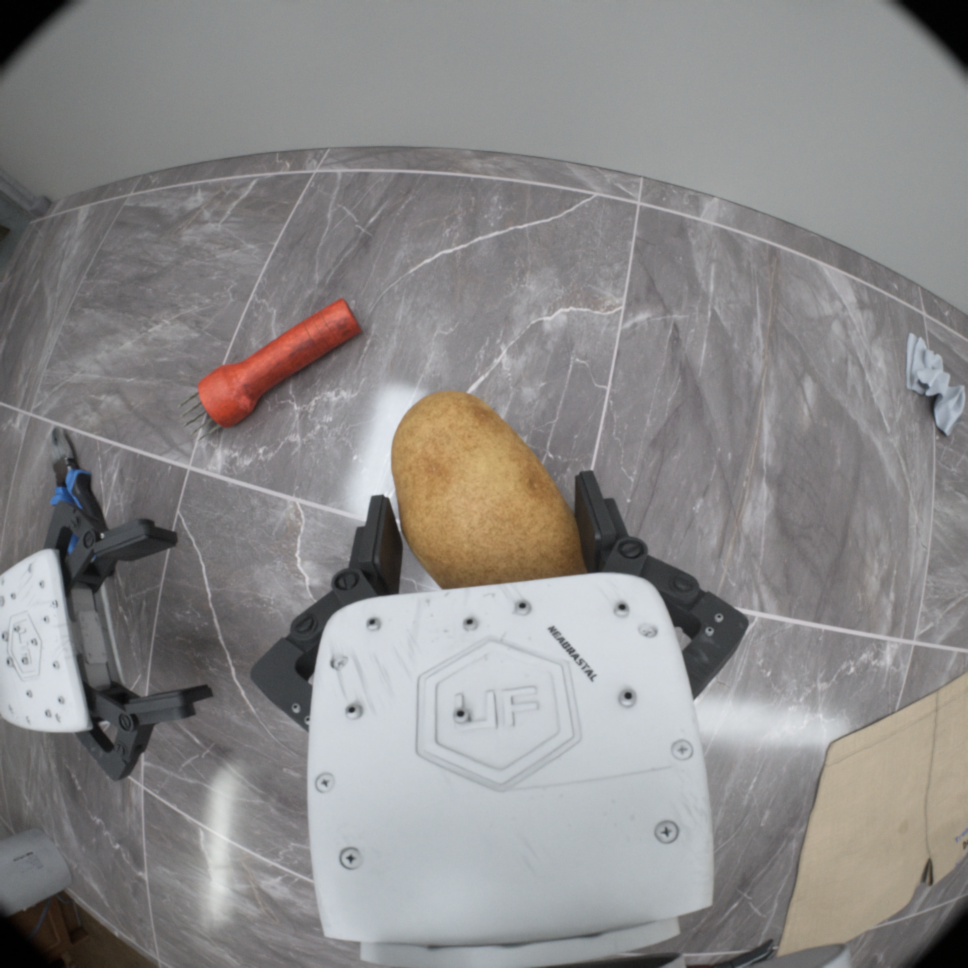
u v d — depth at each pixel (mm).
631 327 338
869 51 136
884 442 304
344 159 395
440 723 106
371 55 274
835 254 332
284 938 284
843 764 265
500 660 118
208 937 287
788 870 256
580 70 261
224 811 310
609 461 325
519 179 370
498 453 192
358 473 341
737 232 343
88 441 378
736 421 320
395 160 387
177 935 288
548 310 346
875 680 276
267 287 377
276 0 207
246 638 331
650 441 324
